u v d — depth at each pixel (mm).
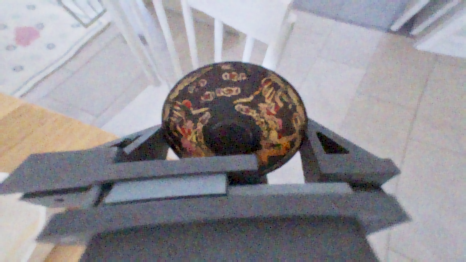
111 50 1300
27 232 261
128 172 75
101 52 1291
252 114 100
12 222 265
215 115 100
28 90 1167
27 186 75
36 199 84
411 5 1321
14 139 310
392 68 1284
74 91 1179
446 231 949
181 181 74
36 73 1205
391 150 1078
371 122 1139
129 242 63
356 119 1145
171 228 64
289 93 109
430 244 928
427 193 1004
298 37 1380
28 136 312
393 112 1165
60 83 1197
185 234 63
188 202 66
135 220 63
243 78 104
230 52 1322
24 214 268
